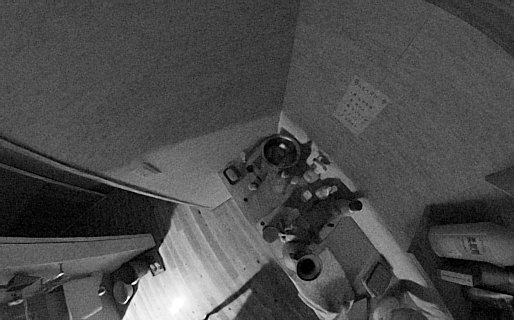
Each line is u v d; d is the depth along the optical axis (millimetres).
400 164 304
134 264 947
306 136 679
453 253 131
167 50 210
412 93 194
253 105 561
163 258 1163
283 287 1094
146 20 139
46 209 675
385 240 485
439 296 125
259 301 1021
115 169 320
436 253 173
